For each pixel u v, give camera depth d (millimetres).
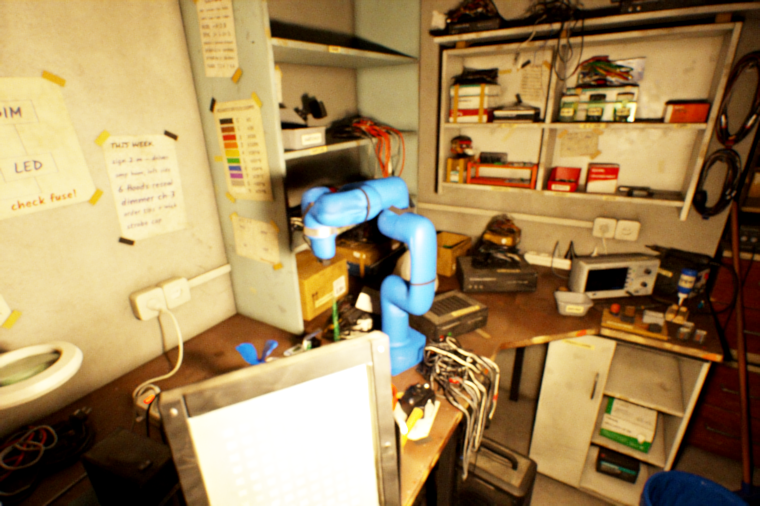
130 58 1068
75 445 951
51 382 691
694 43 1417
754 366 1685
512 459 1430
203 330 1446
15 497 838
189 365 1251
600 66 1542
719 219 1561
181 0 1134
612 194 1571
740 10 1176
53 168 971
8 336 962
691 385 1381
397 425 538
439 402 1060
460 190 2097
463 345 1303
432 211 2230
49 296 1018
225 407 412
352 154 1994
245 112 1153
